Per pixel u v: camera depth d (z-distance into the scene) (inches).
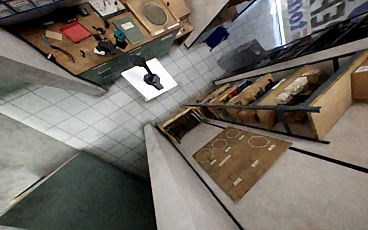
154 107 87.32
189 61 91.43
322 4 94.00
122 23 42.10
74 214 42.85
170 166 29.15
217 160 43.57
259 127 47.63
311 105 25.75
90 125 73.50
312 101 26.63
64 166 56.58
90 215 46.20
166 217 17.07
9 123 59.58
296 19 109.99
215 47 98.18
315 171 27.05
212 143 54.03
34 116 62.72
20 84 56.33
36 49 37.57
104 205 53.70
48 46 36.40
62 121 67.73
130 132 83.86
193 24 67.74
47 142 66.84
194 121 76.15
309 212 22.23
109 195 60.12
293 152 33.23
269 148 36.79
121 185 72.26
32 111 62.06
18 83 54.99
